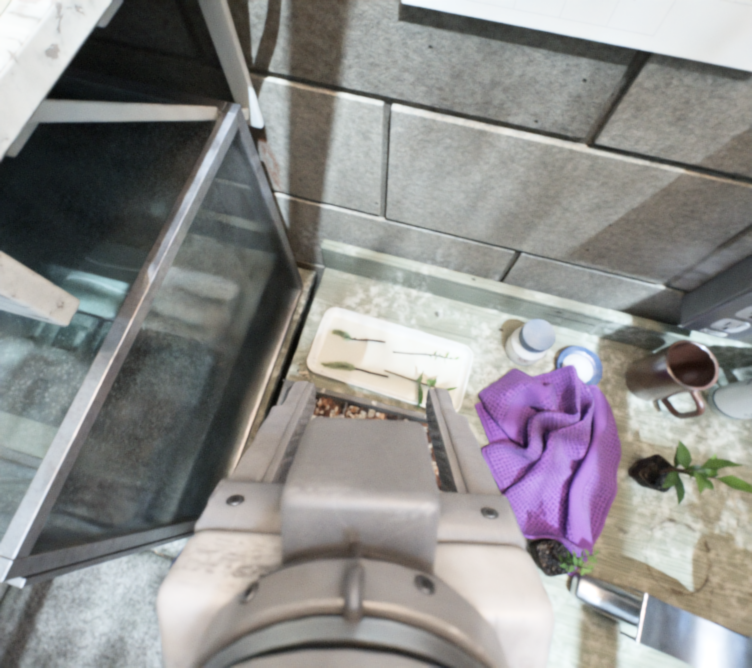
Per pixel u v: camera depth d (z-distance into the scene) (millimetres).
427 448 101
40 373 696
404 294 731
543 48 340
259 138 529
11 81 177
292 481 85
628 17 299
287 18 375
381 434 105
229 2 376
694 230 471
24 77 182
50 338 715
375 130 466
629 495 627
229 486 118
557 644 565
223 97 482
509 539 103
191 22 410
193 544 96
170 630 85
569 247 558
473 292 680
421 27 351
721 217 444
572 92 367
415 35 358
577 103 375
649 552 602
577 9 302
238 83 439
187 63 451
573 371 649
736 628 573
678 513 619
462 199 528
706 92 335
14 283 201
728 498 626
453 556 95
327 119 470
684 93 340
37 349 709
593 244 539
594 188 455
